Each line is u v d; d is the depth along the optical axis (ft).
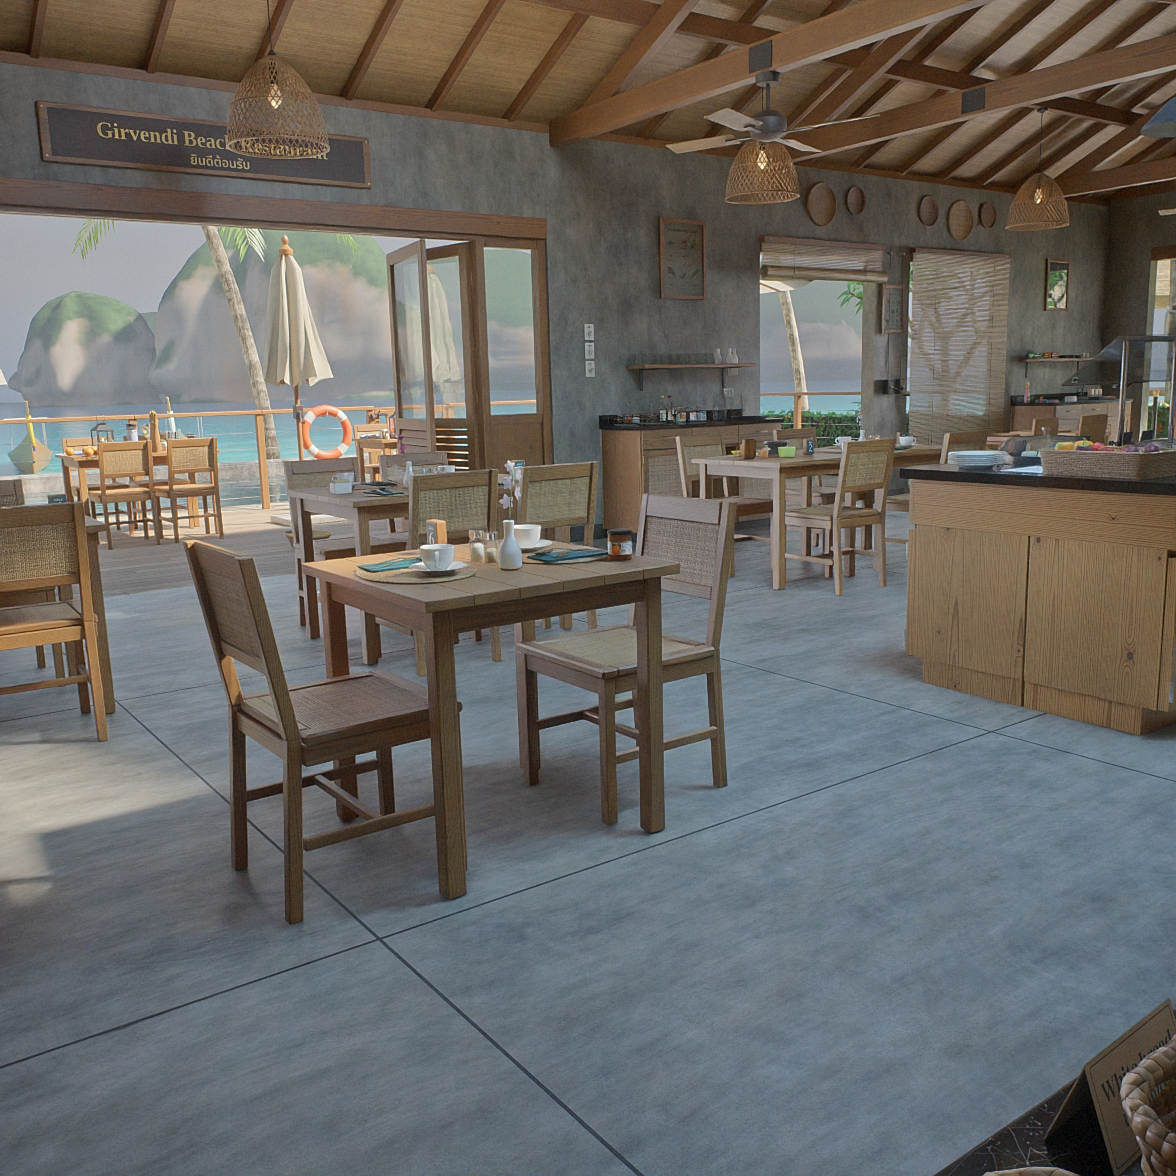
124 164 20.922
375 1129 6.020
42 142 20.074
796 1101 6.155
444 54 23.228
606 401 28.400
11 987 7.584
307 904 8.691
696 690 14.411
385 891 8.879
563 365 27.476
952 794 10.592
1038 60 29.747
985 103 24.105
